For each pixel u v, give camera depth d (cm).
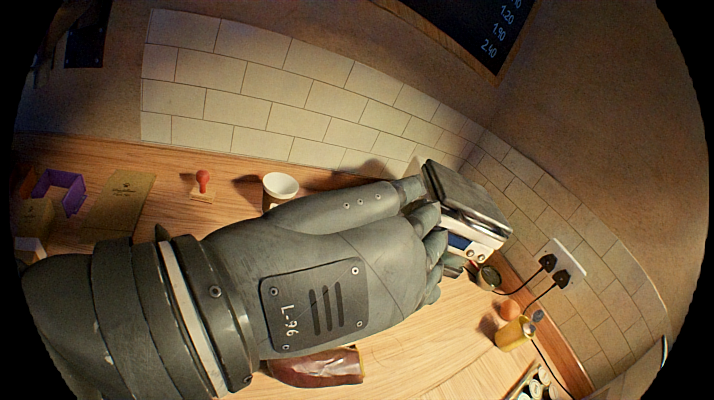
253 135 50.1
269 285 6.6
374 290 8.7
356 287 8.1
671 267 18.5
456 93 63.1
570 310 43.3
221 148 48.8
